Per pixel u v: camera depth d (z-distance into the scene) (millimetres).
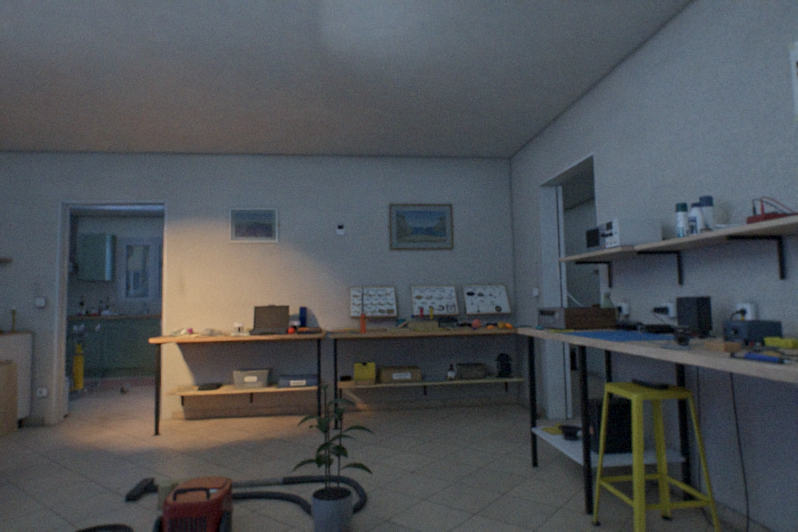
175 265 4723
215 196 4815
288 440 3842
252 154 4887
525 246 4798
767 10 2051
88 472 3191
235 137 4390
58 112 3736
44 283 4576
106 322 7389
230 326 4740
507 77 3310
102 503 2684
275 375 4755
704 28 2408
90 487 2925
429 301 4882
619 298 3181
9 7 2416
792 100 1943
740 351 1639
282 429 4180
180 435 4053
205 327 4713
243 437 3954
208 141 4482
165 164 4783
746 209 2173
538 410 4500
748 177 2160
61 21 2546
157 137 4344
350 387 4476
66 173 4671
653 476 2342
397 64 3095
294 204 4898
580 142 3672
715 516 2016
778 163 2010
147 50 2857
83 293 7918
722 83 2299
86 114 3788
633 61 2995
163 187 4765
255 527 2361
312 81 3308
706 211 2249
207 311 4726
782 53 1984
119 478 3069
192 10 2478
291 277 4842
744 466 2199
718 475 2353
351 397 4822
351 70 3162
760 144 2095
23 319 4532
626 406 2598
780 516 2019
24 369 4398
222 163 4847
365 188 4993
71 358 7288
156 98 3524
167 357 4653
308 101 3637
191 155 4818
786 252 1979
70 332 5973
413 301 4865
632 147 3018
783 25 1978
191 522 2113
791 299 1959
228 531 2191
